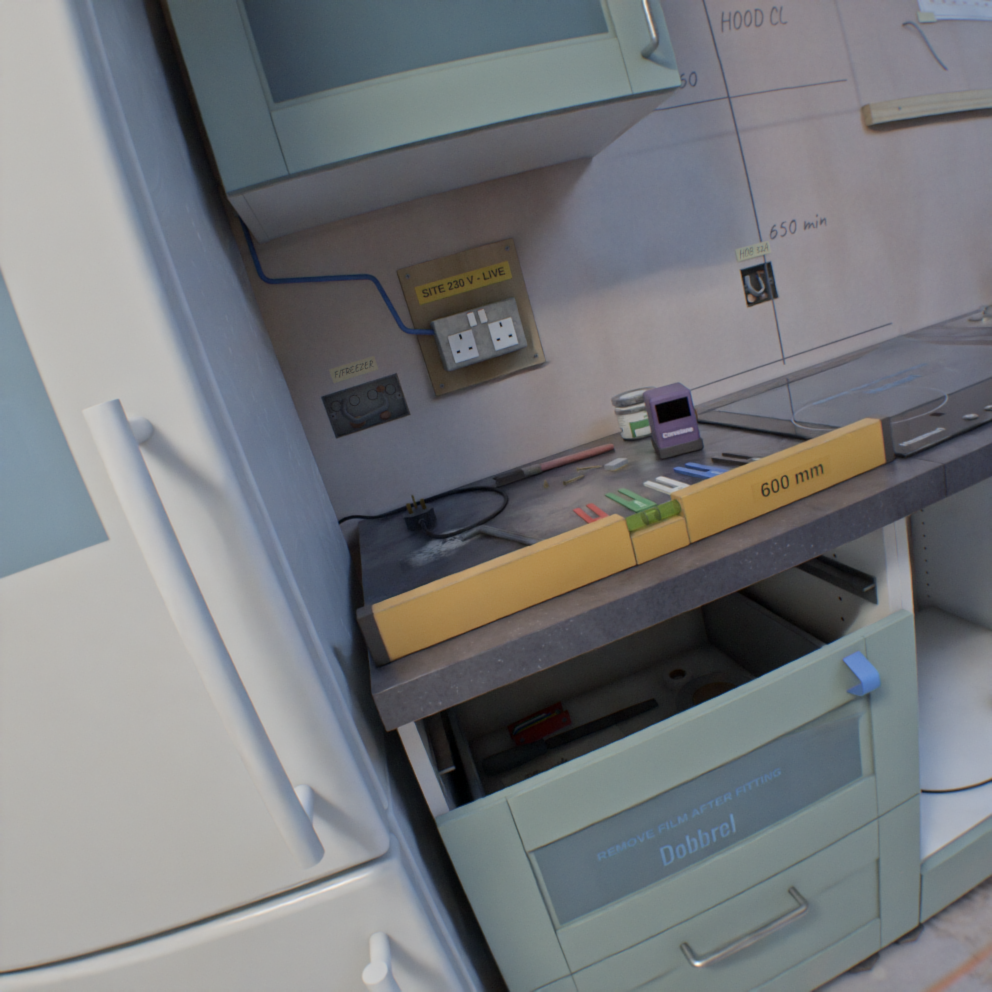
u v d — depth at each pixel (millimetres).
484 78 728
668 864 701
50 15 337
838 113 1181
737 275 1197
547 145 917
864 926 823
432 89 718
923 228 1278
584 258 1122
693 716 665
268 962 501
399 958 531
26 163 353
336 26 682
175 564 368
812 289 1241
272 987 508
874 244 1256
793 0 1113
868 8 1152
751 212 1178
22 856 435
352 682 619
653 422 926
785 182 1183
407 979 538
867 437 660
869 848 780
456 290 1068
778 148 1166
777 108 1149
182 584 370
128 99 445
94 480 400
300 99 691
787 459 639
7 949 445
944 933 948
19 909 441
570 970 699
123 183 375
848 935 819
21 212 358
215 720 450
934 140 1245
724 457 844
